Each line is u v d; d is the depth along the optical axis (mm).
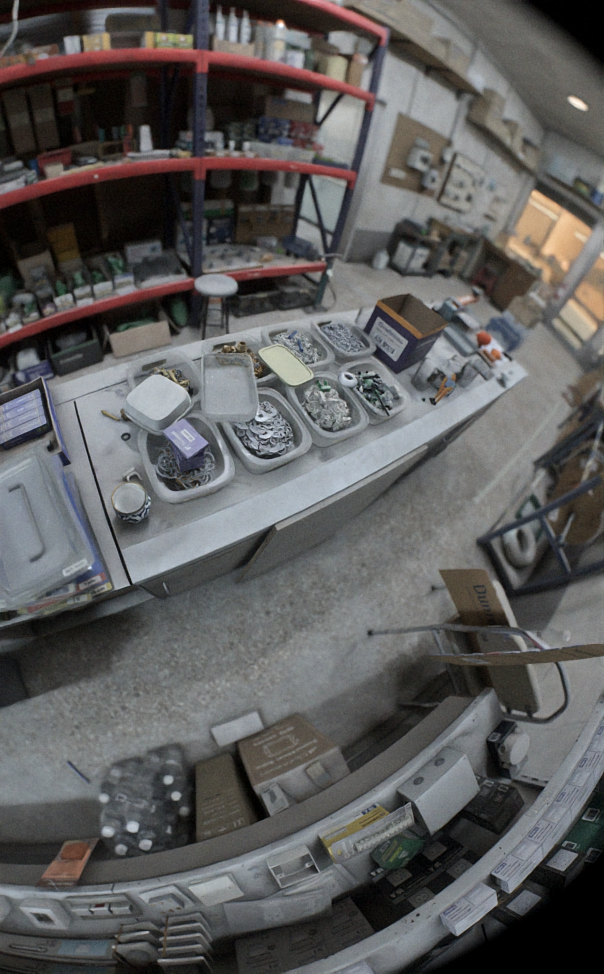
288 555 1235
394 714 966
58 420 793
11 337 1621
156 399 687
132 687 1092
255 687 1097
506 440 1772
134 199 1824
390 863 180
